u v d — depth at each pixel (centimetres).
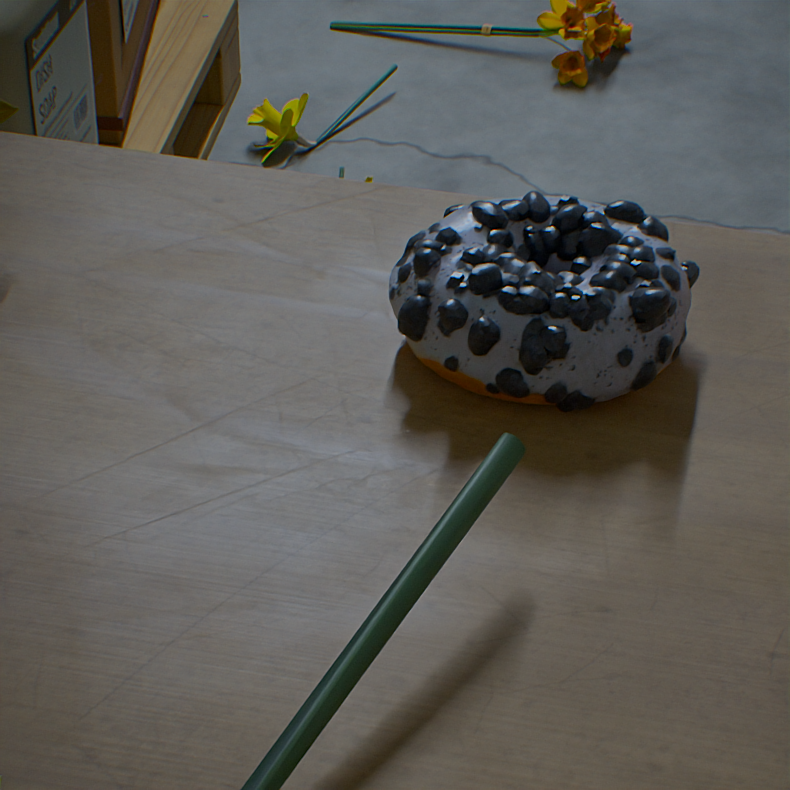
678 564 50.7
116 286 59.8
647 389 56.6
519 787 44.6
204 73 240.5
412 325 55.2
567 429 55.0
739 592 50.0
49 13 184.8
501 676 47.3
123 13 221.1
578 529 51.7
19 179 64.3
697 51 273.9
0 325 57.9
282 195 64.2
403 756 45.2
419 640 48.2
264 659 47.5
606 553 51.0
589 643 48.3
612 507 52.4
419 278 55.8
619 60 271.1
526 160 249.1
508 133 254.3
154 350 57.2
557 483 53.1
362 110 257.6
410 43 272.8
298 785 44.4
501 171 246.8
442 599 49.4
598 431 55.0
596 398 55.1
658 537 51.5
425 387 56.3
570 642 48.3
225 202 63.8
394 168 246.4
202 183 64.6
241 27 274.5
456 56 270.3
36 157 65.5
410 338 55.6
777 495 53.1
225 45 250.5
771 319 59.7
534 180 245.4
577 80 264.9
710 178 247.2
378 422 55.0
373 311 59.2
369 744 45.4
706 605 49.5
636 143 253.4
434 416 55.3
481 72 267.0
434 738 45.6
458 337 54.8
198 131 247.9
